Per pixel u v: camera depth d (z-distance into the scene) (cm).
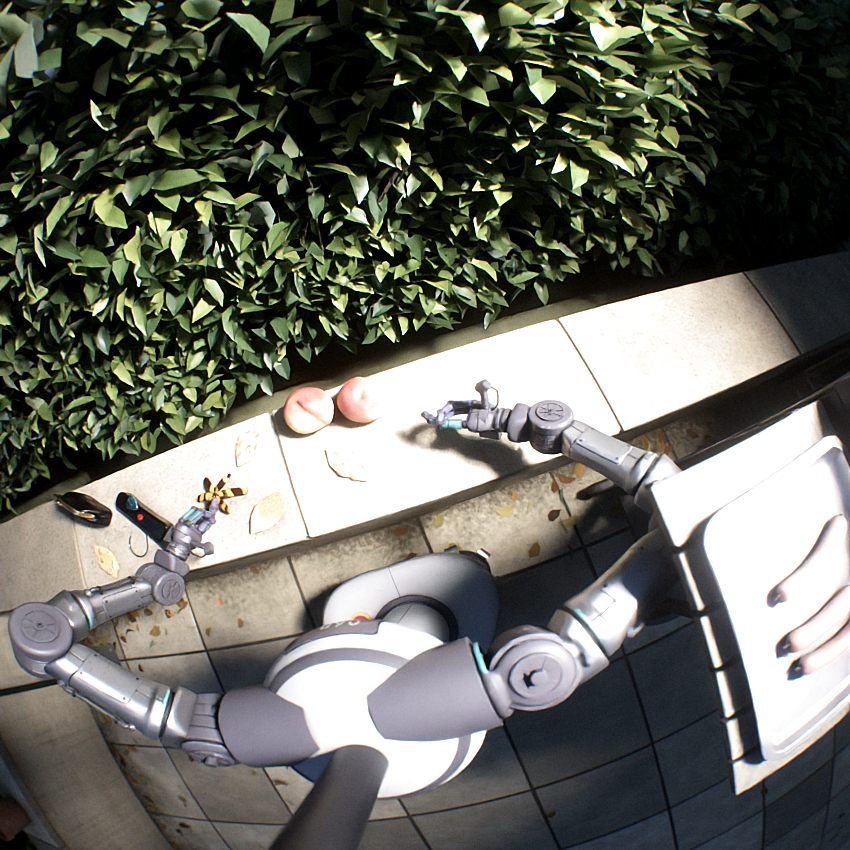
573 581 107.8
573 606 35.5
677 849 64.0
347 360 128.5
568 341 71.0
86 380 66.6
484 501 117.7
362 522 65.4
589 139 44.2
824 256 72.0
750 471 30.2
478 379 70.2
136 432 84.2
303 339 91.0
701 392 65.2
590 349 69.9
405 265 74.5
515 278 91.2
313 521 65.7
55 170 29.3
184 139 38.2
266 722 31.1
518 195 63.3
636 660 97.2
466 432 67.6
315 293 75.5
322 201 56.0
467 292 87.6
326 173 54.6
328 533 66.3
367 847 81.9
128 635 114.1
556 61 35.2
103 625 115.8
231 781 93.8
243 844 82.5
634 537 99.3
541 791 85.8
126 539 68.1
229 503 68.2
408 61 33.0
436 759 29.8
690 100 44.4
